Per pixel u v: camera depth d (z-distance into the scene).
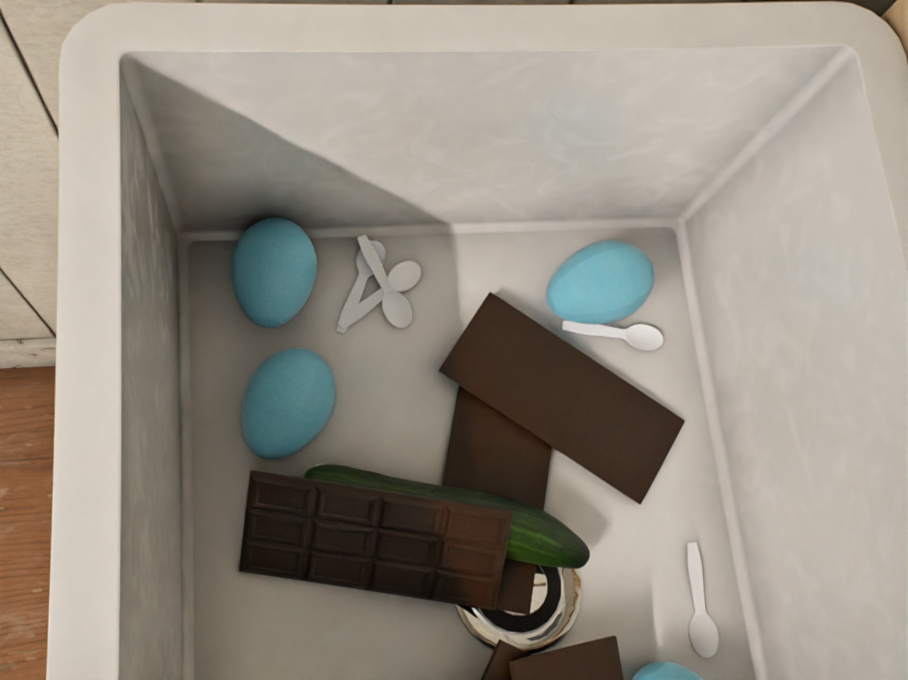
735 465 0.686
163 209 0.624
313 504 0.619
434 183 0.656
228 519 0.648
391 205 0.684
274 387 0.617
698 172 0.676
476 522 0.616
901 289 0.506
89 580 0.410
